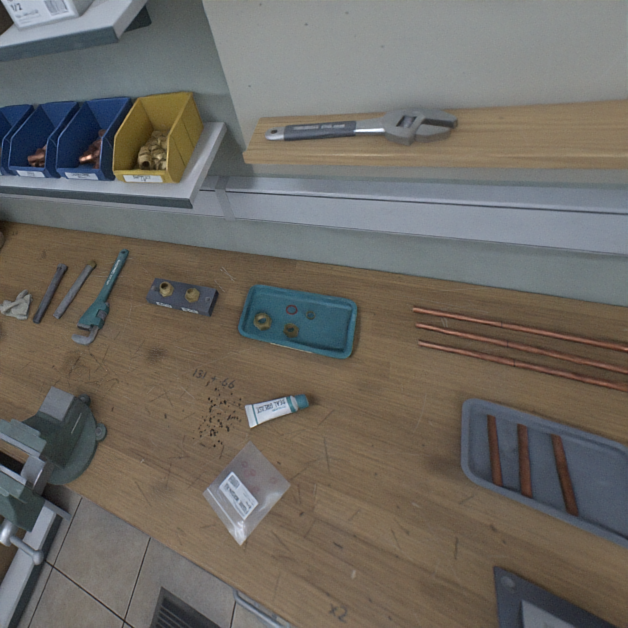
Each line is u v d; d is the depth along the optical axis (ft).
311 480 2.590
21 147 3.340
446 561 2.219
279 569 2.401
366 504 2.440
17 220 5.401
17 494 2.679
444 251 2.898
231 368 3.189
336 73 2.234
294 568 2.383
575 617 2.005
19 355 4.003
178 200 2.565
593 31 1.729
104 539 5.379
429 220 2.602
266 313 3.355
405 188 2.612
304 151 2.293
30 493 2.740
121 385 3.425
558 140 1.816
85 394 3.451
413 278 3.138
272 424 2.851
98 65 3.017
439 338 2.832
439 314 2.895
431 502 2.360
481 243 2.734
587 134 1.791
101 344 3.746
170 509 2.757
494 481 2.304
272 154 2.333
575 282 2.668
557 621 1.807
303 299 3.314
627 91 1.824
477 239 2.559
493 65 1.928
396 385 2.745
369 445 2.599
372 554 2.314
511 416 2.446
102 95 3.209
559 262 2.613
